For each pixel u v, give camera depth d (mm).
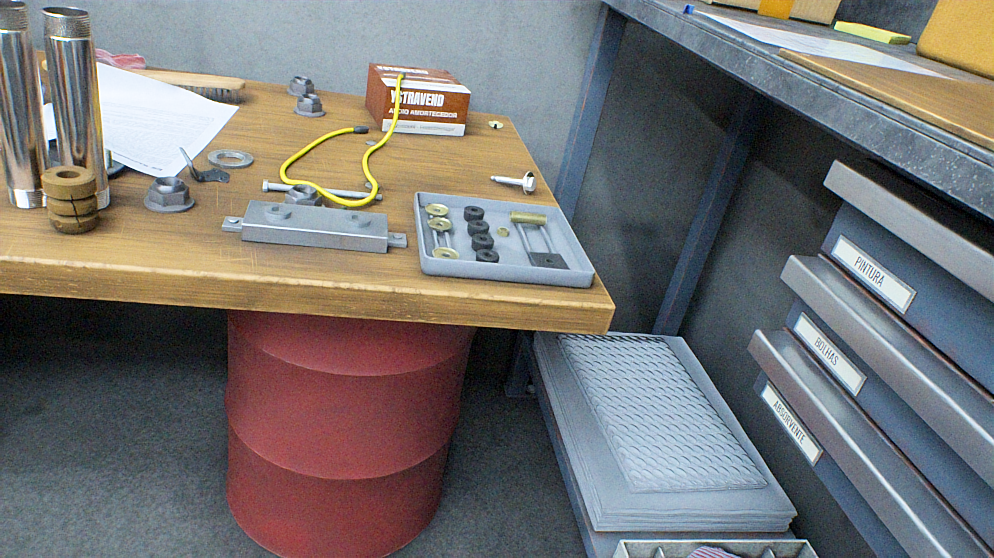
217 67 1196
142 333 1451
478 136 1136
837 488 539
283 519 1039
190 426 1284
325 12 1175
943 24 788
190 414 1310
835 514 1068
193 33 1162
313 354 875
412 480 1057
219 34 1169
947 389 426
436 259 692
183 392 1358
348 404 916
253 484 1040
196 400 1346
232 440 1066
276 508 1034
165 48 1168
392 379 914
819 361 579
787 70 551
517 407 1509
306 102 1057
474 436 1403
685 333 1566
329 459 965
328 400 910
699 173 1447
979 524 422
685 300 1467
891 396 496
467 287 697
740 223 1389
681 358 1393
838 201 1120
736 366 1360
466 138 1116
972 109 464
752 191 1358
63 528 1055
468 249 764
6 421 1214
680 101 1356
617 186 1434
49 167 671
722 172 1318
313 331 857
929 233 441
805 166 1208
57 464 1155
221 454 1239
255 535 1090
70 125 641
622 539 1018
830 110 498
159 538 1070
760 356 602
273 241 699
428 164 980
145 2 1127
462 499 1252
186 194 731
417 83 1070
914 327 482
